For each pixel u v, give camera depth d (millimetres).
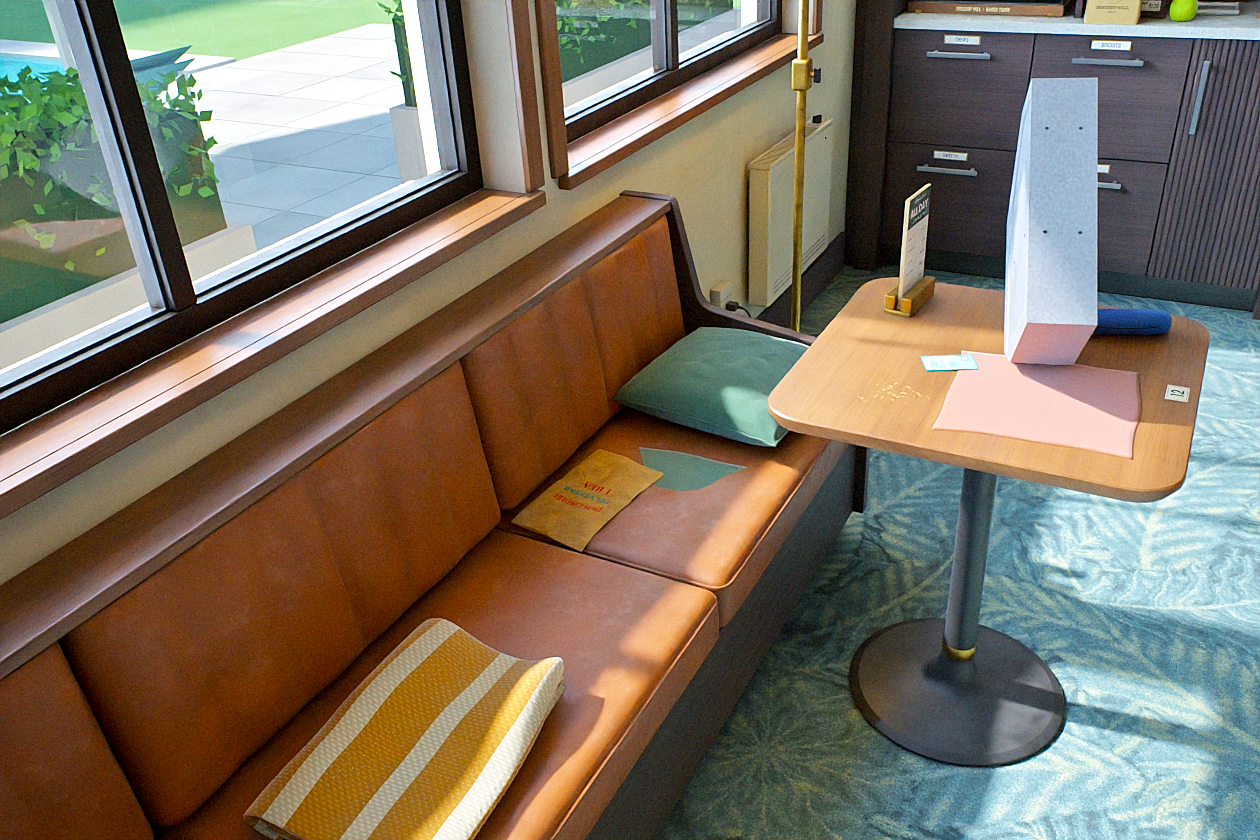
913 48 3689
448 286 1989
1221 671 2201
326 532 1599
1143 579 2461
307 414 1643
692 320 2554
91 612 1278
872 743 2079
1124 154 3532
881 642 2297
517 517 2022
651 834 1786
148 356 1560
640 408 2261
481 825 1381
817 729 2117
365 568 1656
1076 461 1553
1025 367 1807
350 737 1479
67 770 1259
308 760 1442
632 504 2031
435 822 1368
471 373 1882
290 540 1519
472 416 1867
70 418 1419
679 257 2490
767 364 2234
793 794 1983
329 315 1685
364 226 1905
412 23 2092
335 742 1469
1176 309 3676
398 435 1698
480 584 1844
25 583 1309
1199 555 2526
